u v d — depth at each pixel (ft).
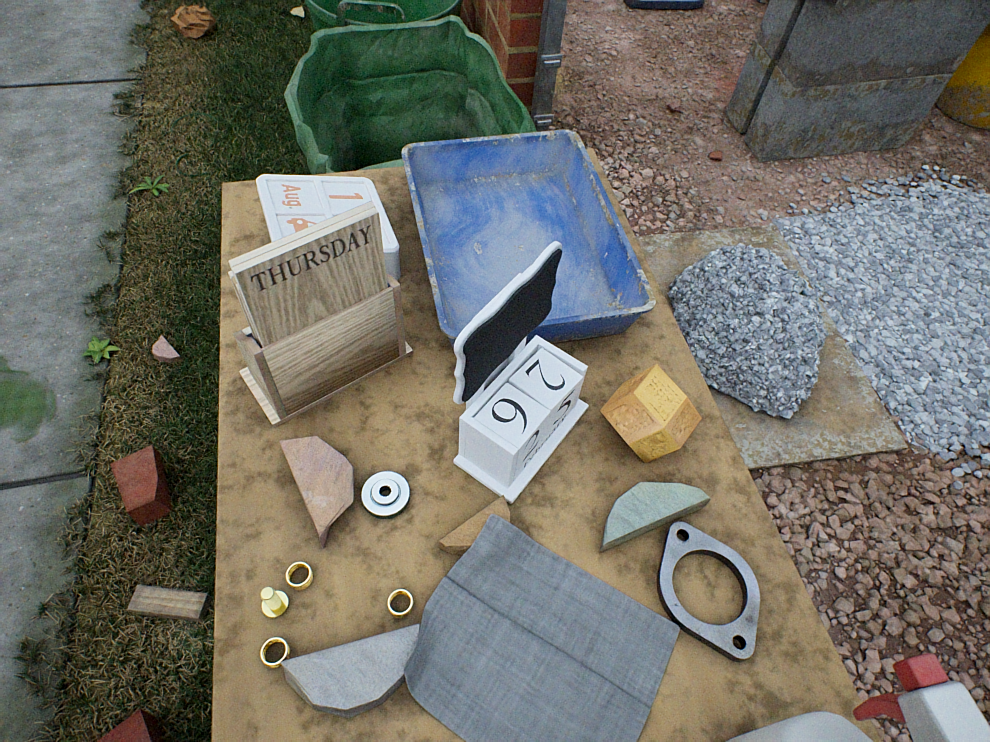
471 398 1.898
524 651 1.751
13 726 3.072
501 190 2.818
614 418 2.044
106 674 3.191
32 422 3.971
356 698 1.618
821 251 5.141
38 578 3.452
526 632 1.777
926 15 4.953
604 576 1.894
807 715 1.344
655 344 2.395
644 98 6.298
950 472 4.107
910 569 3.740
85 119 5.642
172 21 6.302
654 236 5.135
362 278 1.889
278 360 1.896
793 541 3.798
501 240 2.643
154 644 3.311
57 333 4.354
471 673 1.724
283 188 2.414
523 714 1.676
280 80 6.087
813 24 4.938
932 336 4.704
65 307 4.480
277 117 5.730
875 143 5.915
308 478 1.940
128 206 5.083
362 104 4.331
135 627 3.340
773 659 1.790
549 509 2.003
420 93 4.411
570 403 2.069
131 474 3.581
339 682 1.634
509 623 1.784
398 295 2.027
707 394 2.280
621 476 2.081
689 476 2.094
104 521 3.657
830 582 3.687
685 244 5.102
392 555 1.896
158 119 5.698
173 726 3.085
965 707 0.976
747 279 4.230
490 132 4.153
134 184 5.224
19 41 6.235
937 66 5.371
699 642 1.804
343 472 1.956
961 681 3.421
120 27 6.474
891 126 5.788
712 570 1.922
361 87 4.245
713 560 1.939
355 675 1.644
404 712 1.668
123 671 3.199
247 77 6.062
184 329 4.366
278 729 1.633
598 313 2.207
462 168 2.777
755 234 5.209
